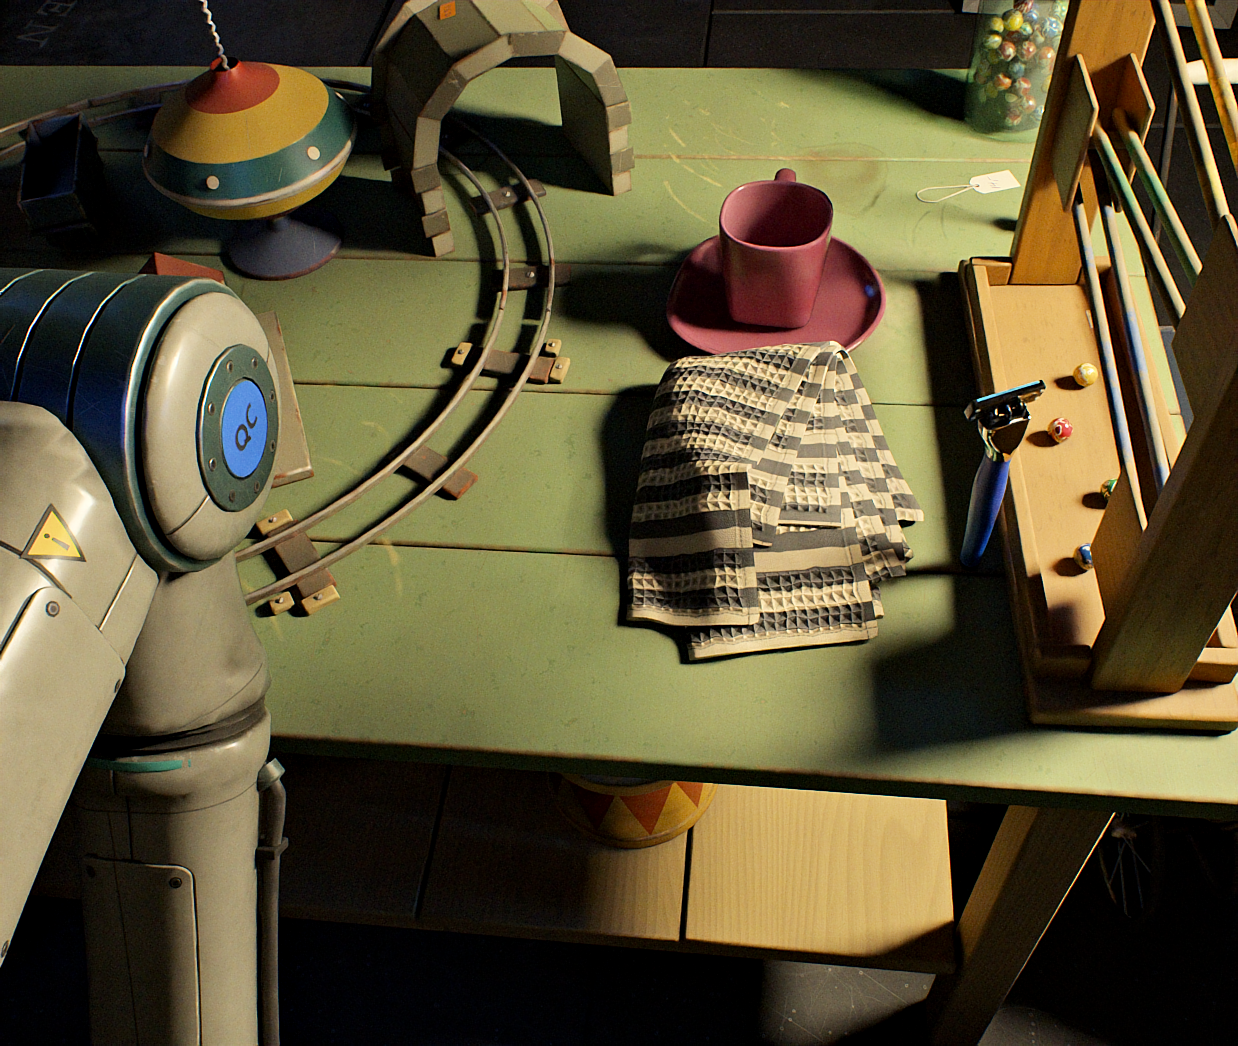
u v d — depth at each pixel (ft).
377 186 3.288
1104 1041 3.672
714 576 2.275
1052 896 2.714
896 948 3.193
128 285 1.161
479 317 2.917
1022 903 2.763
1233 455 1.623
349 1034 3.819
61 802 1.054
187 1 8.245
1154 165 6.441
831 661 2.240
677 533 2.357
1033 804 2.100
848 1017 3.762
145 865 1.357
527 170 3.294
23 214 3.008
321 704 2.246
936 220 3.050
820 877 3.329
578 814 3.372
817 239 2.581
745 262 2.620
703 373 2.546
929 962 3.172
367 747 2.206
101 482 1.089
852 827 3.416
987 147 3.235
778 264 2.599
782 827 3.429
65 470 1.067
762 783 2.148
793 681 2.218
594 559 2.426
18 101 3.682
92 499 1.078
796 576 2.281
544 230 3.059
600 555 2.441
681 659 2.262
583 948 3.950
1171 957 3.818
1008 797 2.089
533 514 2.510
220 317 1.192
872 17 7.582
